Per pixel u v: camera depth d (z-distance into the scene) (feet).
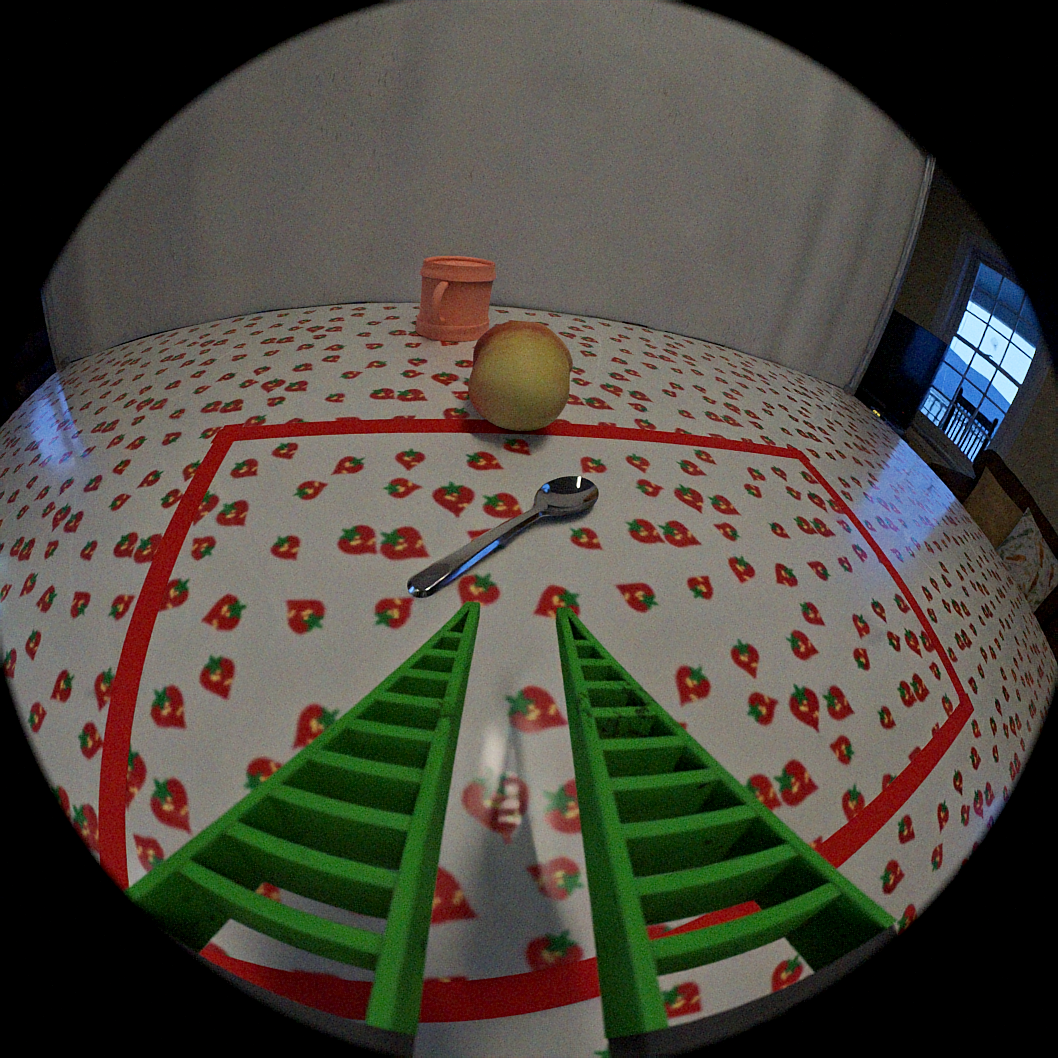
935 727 0.520
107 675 0.353
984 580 1.059
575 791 0.441
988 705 0.553
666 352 1.801
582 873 0.361
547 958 0.270
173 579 0.517
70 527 0.494
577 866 0.367
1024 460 3.233
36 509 0.475
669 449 1.082
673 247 1.780
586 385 1.288
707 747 0.502
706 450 1.129
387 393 1.048
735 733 0.521
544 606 0.645
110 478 0.628
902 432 5.554
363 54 0.702
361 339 1.329
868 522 1.076
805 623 0.705
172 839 0.245
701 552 0.802
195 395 0.934
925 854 0.299
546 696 0.535
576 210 1.566
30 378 1.472
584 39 0.805
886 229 1.550
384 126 1.065
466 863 0.353
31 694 0.234
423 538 0.702
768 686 0.589
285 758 0.392
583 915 0.318
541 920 0.309
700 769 0.177
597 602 0.668
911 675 0.629
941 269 4.067
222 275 1.323
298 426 0.880
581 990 0.234
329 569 0.616
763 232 1.704
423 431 0.936
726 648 0.637
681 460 1.053
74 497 0.551
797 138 1.169
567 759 0.473
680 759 0.202
